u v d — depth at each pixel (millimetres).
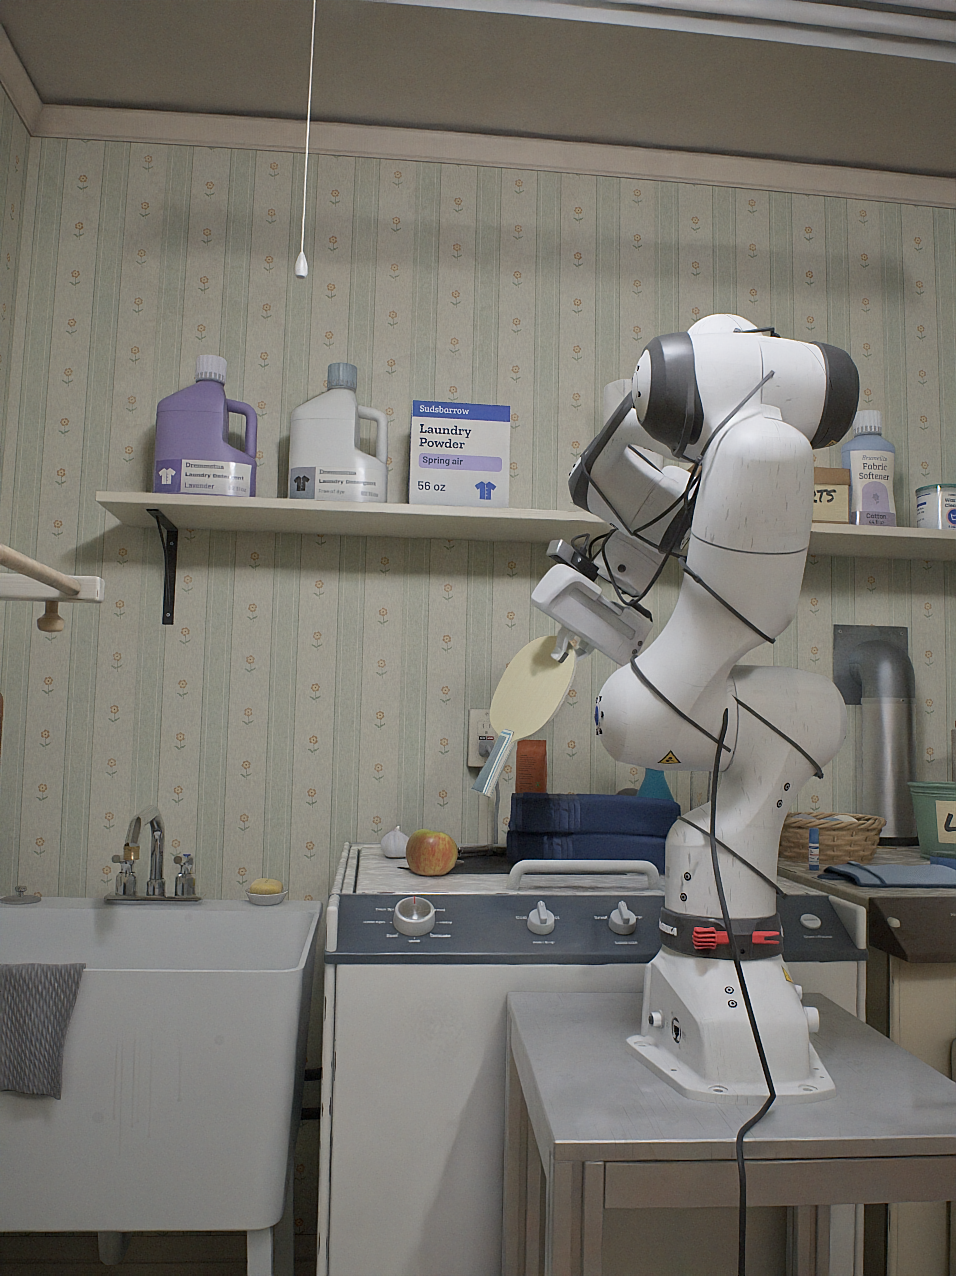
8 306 1989
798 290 2211
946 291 2250
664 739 985
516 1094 1175
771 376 941
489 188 2156
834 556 2167
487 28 1823
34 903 1724
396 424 2090
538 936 1266
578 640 2092
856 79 1934
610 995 1217
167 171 2085
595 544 2094
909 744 2018
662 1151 780
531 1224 1163
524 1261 1166
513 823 1583
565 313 2149
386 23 1815
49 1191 1262
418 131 2118
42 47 1885
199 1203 1281
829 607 2156
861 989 1280
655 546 1309
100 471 2019
